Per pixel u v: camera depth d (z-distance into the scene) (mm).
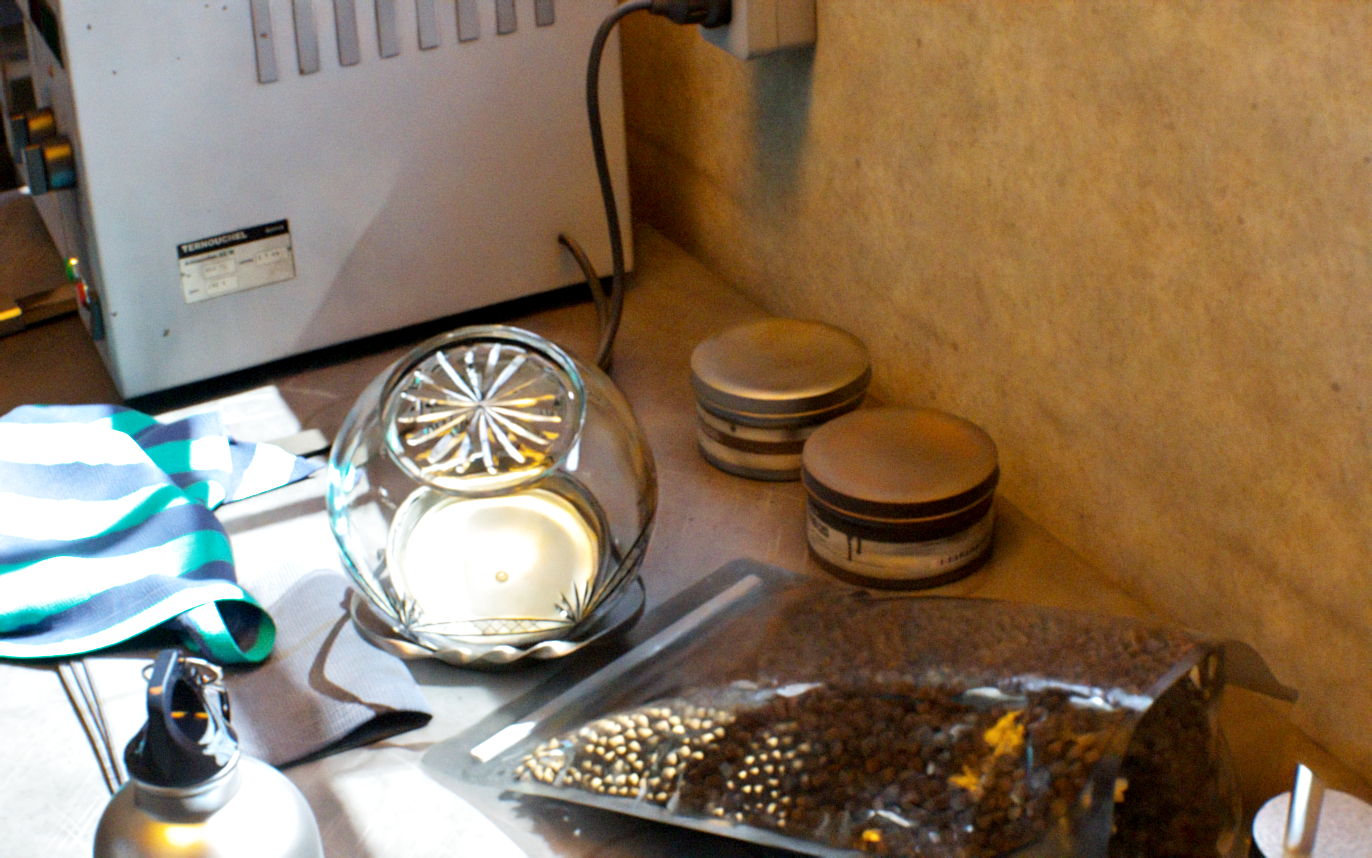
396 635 1021
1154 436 988
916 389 1202
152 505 1095
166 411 1254
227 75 1178
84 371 1312
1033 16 990
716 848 863
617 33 1284
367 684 952
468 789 907
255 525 1124
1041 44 991
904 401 1219
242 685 977
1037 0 983
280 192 1225
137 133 1167
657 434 1196
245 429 1227
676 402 1230
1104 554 1056
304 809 605
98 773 924
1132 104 935
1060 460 1074
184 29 1154
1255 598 941
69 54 1127
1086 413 1040
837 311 1270
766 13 1179
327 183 1237
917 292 1171
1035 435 1092
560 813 889
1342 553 871
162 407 1259
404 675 969
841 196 1226
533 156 1294
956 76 1072
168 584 1005
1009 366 1099
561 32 1266
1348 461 853
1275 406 892
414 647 935
